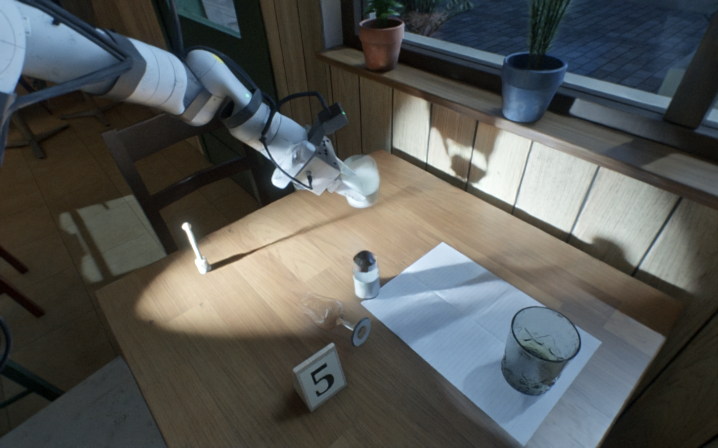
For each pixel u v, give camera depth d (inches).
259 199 49.00
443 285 26.18
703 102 22.78
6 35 10.94
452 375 21.40
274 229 31.17
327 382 20.20
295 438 19.27
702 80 22.36
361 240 29.82
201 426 19.88
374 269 24.00
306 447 18.95
